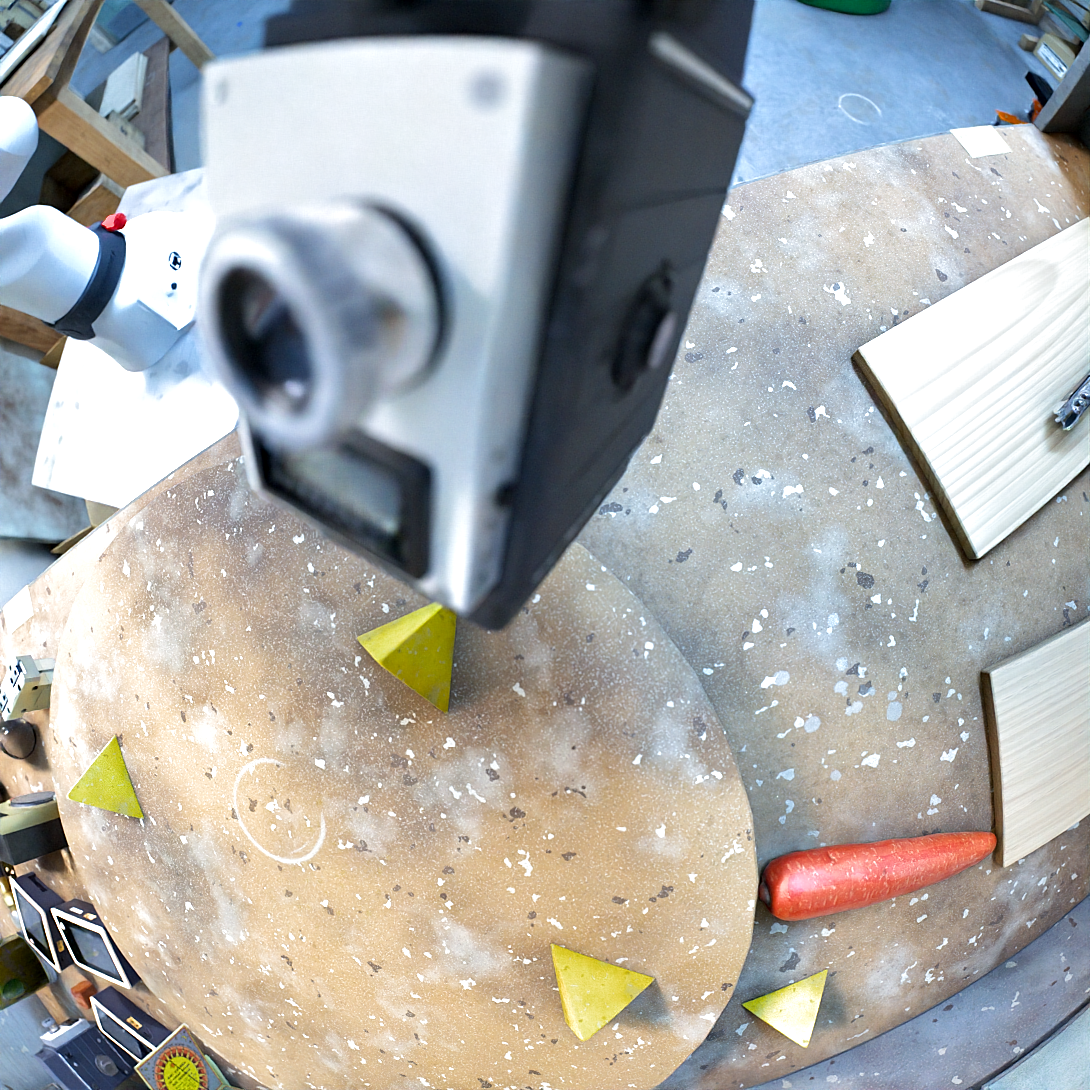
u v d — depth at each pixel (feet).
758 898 0.898
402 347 0.166
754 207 0.969
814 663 0.913
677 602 0.957
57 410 1.910
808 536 0.926
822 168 0.949
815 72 3.504
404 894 0.846
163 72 3.569
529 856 0.818
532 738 0.828
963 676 0.862
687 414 0.971
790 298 0.950
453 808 0.841
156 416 1.791
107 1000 1.059
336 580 0.891
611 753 0.808
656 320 0.271
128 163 2.528
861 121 3.428
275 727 0.897
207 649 0.927
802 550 0.927
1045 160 0.844
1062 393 0.811
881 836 0.868
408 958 0.838
